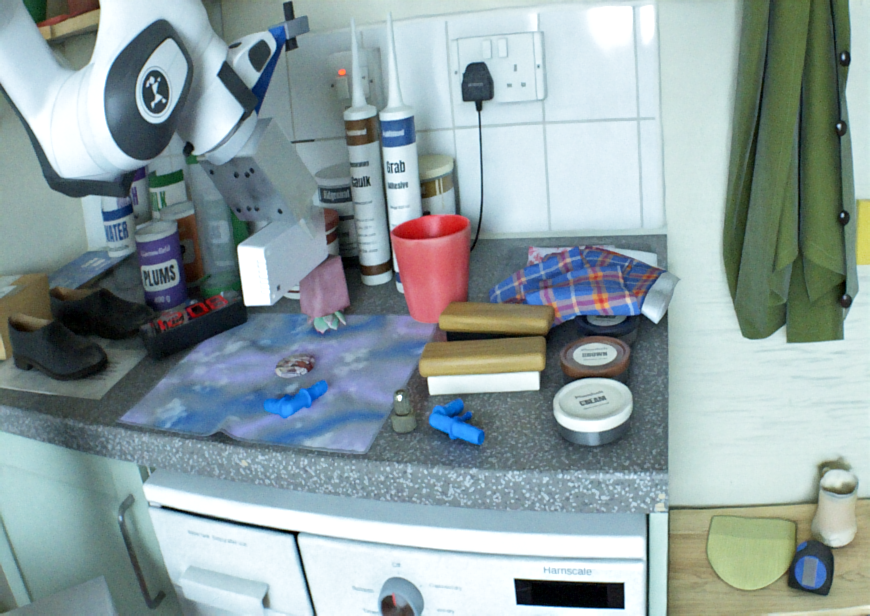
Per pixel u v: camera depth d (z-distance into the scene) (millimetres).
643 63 1121
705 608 1062
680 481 1301
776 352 1214
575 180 1183
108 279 1182
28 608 588
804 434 1245
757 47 947
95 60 533
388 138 978
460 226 972
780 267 978
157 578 800
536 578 674
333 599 723
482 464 651
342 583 714
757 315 1028
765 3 931
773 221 971
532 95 1123
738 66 1009
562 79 1145
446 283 914
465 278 939
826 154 958
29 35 521
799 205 1053
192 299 1064
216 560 738
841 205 977
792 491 1277
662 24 1108
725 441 1269
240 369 839
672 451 1288
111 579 835
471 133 1187
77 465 777
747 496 1292
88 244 1366
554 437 684
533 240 1197
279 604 738
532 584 675
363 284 1074
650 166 1160
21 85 518
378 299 1018
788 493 1279
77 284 1128
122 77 523
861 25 1060
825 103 949
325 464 668
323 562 711
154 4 567
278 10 1184
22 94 522
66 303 928
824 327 1078
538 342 775
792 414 1239
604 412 671
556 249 1071
